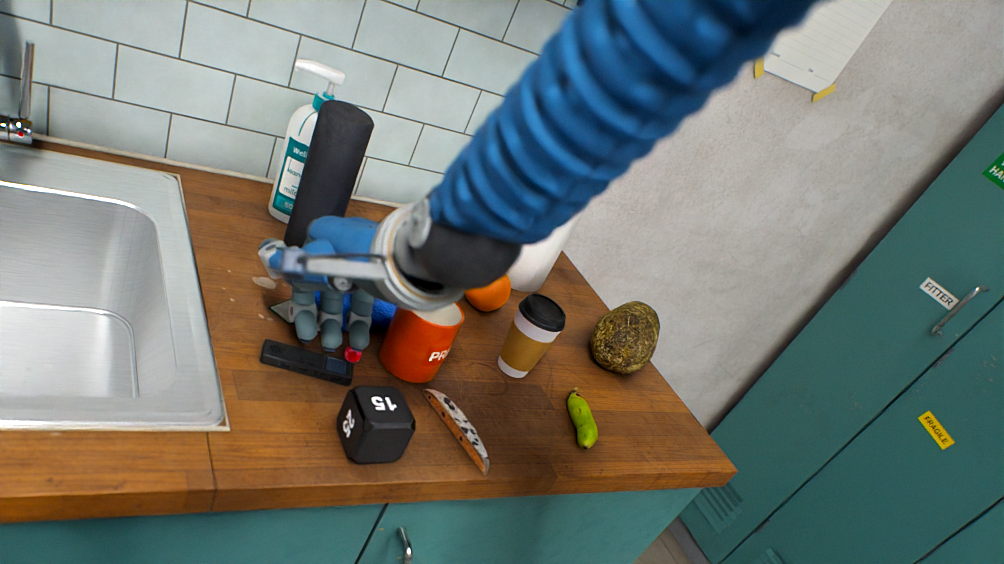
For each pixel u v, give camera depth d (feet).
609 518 3.280
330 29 3.145
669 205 4.724
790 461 6.324
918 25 4.353
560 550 3.346
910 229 5.503
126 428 2.068
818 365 6.122
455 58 3.444
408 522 2.678
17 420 1.938
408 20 3.236
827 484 6.021
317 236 2.173
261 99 3.260
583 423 2.923
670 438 3.223
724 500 6.910
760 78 4.222
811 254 5.681
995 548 4.956
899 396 5.583
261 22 3.027
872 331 5.732
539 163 1.256
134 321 3.155
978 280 5.093
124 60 2.948
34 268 2.965
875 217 5.623
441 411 2.676
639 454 3.027
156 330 2.693
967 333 5.190
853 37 4.231
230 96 3.202
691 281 5.393
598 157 1.197
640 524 3.455
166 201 3.050
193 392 2.276
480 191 1.373
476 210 1.420
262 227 3.213
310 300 2.486
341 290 2.074
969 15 4.438
